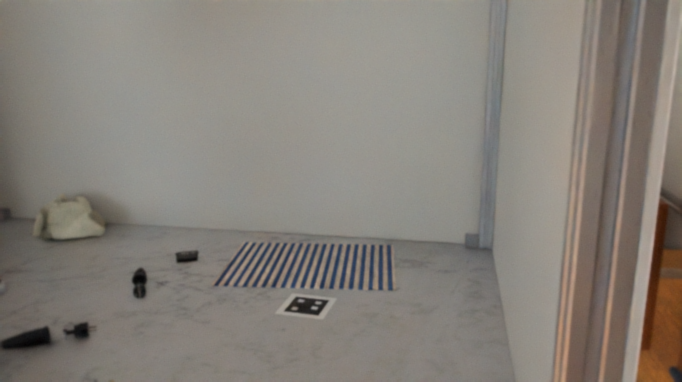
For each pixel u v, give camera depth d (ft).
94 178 4.824
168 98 4.510
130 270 3.791
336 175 4.360
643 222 0.894
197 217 4.700
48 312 3.172
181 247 4.244
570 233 0.981
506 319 2.928
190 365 2.612
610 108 0.866
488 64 3.851
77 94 4.675
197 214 4.693
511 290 2.748
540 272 1.886
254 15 4.211
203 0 4.267
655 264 7.066
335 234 4.473
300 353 2.709
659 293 10.126
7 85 4.796
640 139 0.866
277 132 4.382
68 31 4.562
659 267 7.071
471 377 2.494
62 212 4.389
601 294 0.955
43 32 4.611
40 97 4.755
